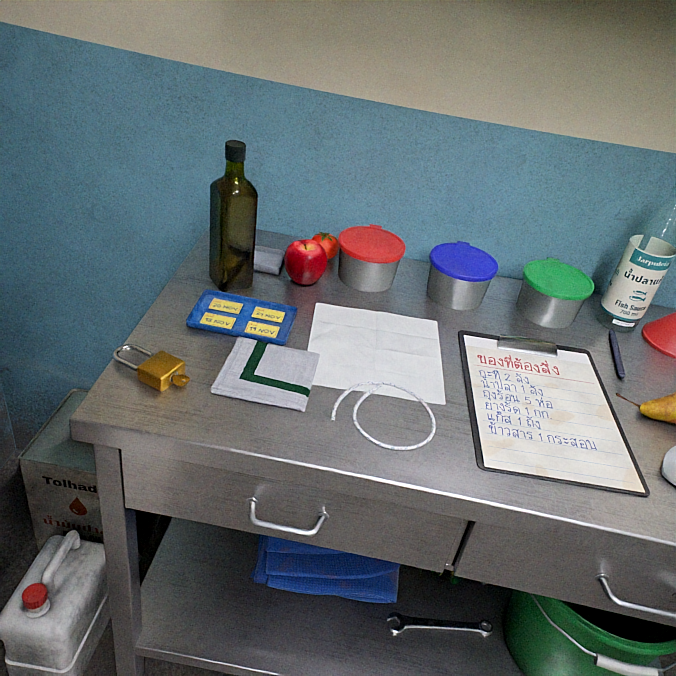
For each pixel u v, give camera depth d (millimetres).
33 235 1383
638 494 840
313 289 1133
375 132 1156
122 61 1148
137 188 1285
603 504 820
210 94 1158
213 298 1060
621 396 982
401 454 837
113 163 1261
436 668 1220
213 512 901
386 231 1190
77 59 1158
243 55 1113
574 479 841
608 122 1098
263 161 1216
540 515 792
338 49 1087
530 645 1183
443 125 1134
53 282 1447
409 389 946
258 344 971
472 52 1063
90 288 1443
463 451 858
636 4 999
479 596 1355
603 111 1089
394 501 814
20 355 1589
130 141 1230
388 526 868
